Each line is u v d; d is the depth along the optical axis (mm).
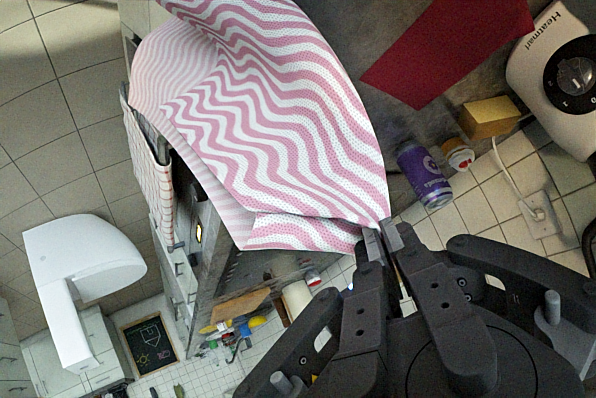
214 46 124
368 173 96
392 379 59
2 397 1329
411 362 57
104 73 565
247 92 122
